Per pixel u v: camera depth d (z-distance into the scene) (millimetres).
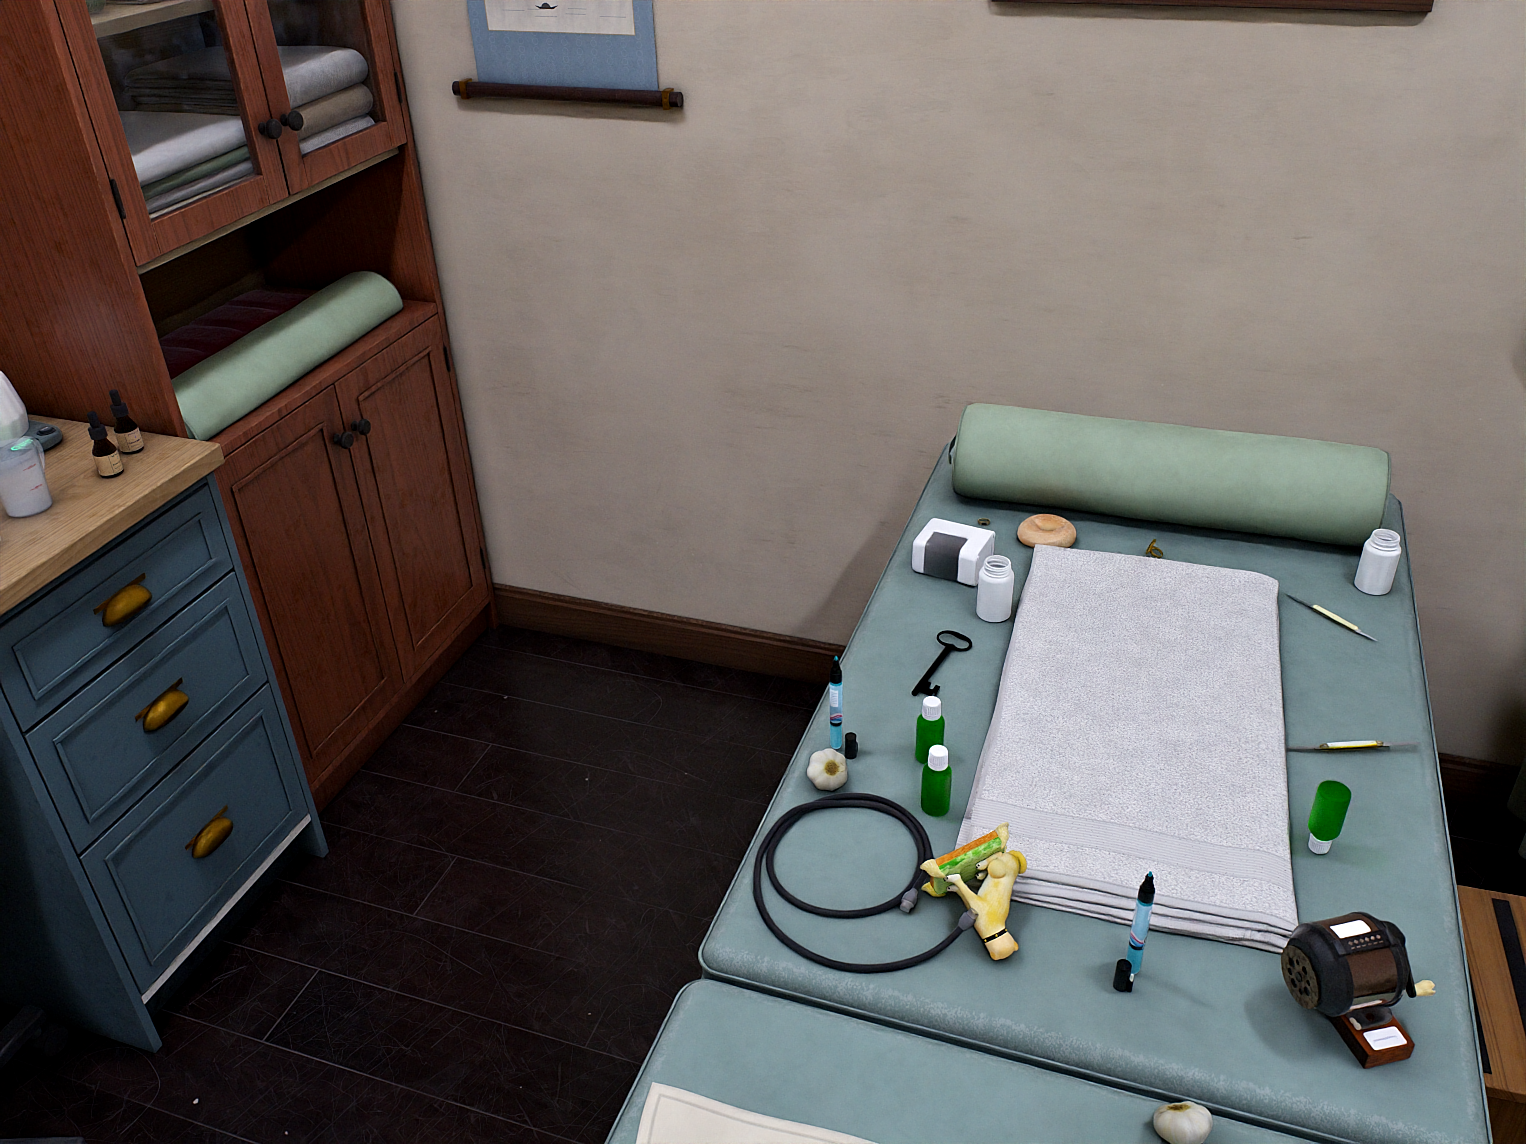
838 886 1356
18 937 1993
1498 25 1769
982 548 1813
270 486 2189
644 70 2209
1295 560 1862
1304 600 1775
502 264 2521
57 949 1970
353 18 2309
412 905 2300
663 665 2883
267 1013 2110
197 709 2017
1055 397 2279
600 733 2689
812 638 2761
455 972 2169
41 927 1948
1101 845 1367
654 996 2114
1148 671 1619
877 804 1448
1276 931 1266
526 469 2779
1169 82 1946
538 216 2437
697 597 2808
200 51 2356
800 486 2563
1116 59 1954
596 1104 1948
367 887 2340
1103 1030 1194
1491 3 1759
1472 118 1838
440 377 2635
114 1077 2015
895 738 1555
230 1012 2114
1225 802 1416
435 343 2598
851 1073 1164
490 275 2544
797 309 2358
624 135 2291
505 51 2277
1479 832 2370
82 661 1778
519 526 2874
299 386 2252
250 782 2168
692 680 2833
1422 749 1511
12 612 1663
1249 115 1934
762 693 2786
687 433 2587
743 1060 1179
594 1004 2105
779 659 2807
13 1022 1986
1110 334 2185
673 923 2245
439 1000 2121
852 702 1616
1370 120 1883
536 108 2320
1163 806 1414
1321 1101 1127
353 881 2353
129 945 1956
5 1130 1942
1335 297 2030
